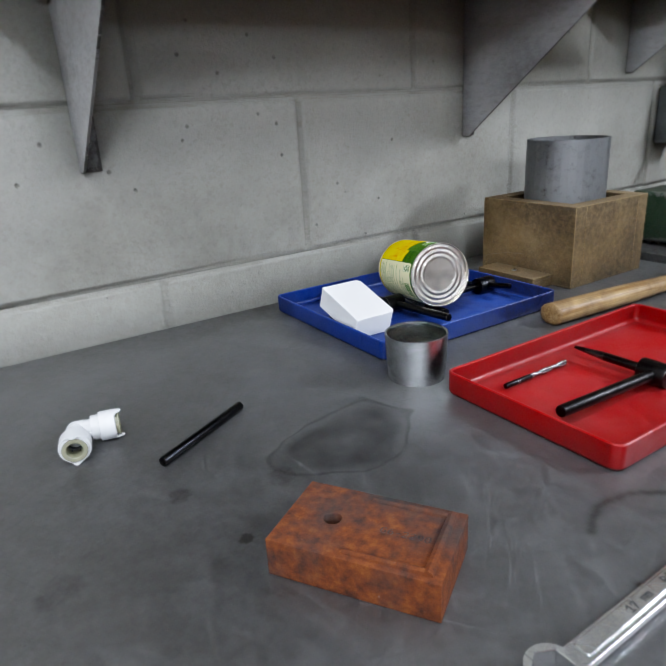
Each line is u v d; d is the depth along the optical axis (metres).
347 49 0.809
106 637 0.310
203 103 0.726
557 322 0.689
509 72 0.856
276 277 0.840
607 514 0.379
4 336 0.670
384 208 0.910
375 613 0.315
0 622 0.324
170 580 0.346
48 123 0.640
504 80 0.866
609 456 0.418
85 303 0.709
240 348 0.684
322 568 0.328
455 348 0.649
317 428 0.502
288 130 0.792
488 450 0.456
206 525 0.391
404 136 0.896
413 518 0.348
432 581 0.301
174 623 0.317
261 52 0.746
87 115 0.583
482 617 0.309
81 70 0.563
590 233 0.816
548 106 1.048
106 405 0.565
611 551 0.348
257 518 0.395
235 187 0.772
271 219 0.812
